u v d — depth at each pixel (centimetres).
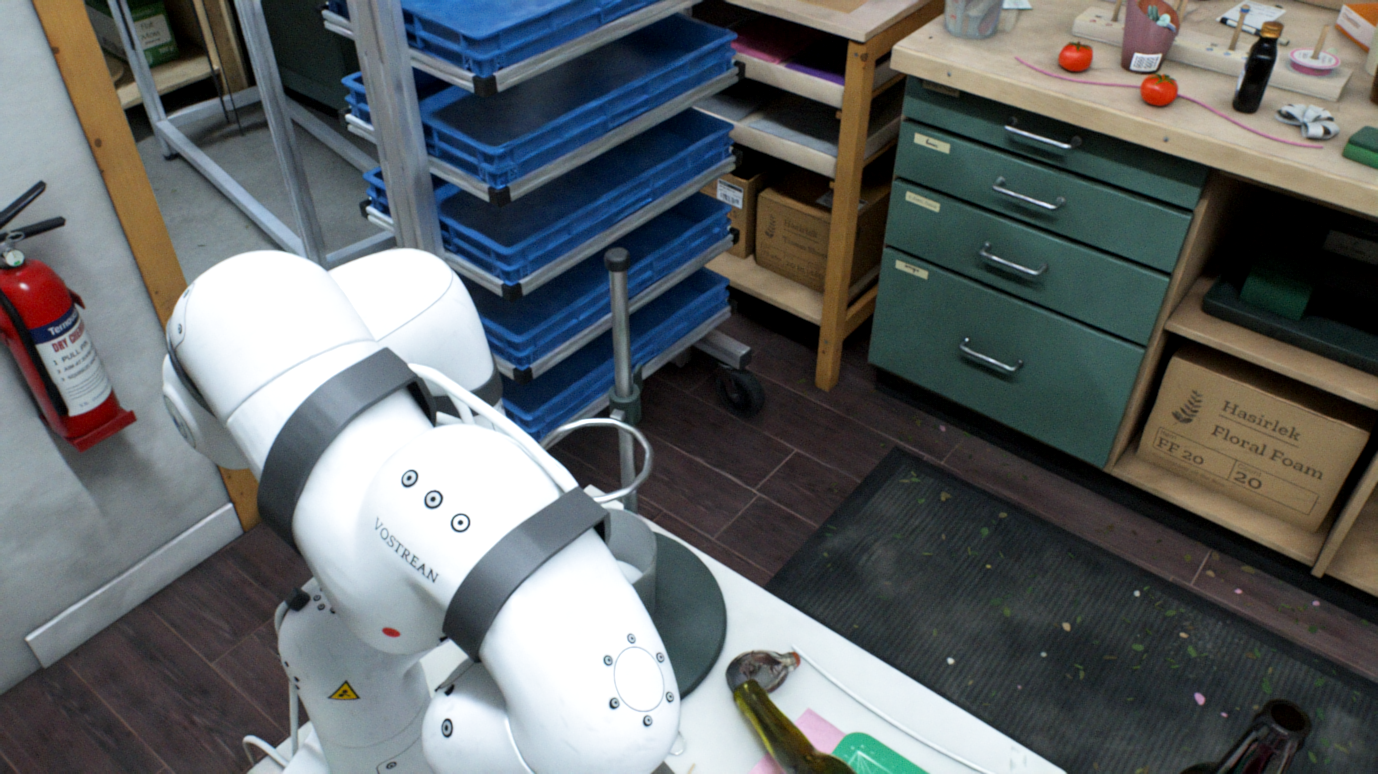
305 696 68.6
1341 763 186.7
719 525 229.1
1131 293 199.1
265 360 47.0
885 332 242.5
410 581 44.1
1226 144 169.5
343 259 282.2
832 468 242.3
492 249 179.1
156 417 200.3
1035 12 209.6
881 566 220.0
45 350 165.5
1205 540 224.1
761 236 262.6
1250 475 213.1
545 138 173.6
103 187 174.6
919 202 218.3
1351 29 199.1
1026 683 199.0
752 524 229.3
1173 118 176.0
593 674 43.1
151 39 362.1
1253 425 207.0
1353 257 213.0
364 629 47.6
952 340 231.5
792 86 222.9
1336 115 176.7
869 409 256.9
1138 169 186.0
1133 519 230.2
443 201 202.2
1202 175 179.7
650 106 188.7
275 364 47.0
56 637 201.1
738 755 92.1
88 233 175.7
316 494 46.6
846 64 229.2
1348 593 209.5
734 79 202.5
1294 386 203.6
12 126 160.0
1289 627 208.9
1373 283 209.6
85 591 203.5
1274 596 214.6
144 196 179.2
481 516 43.5
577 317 198.8
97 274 179.8
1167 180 183.8
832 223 232.8
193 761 187.9
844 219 230.2
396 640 47.6
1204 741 190.0
